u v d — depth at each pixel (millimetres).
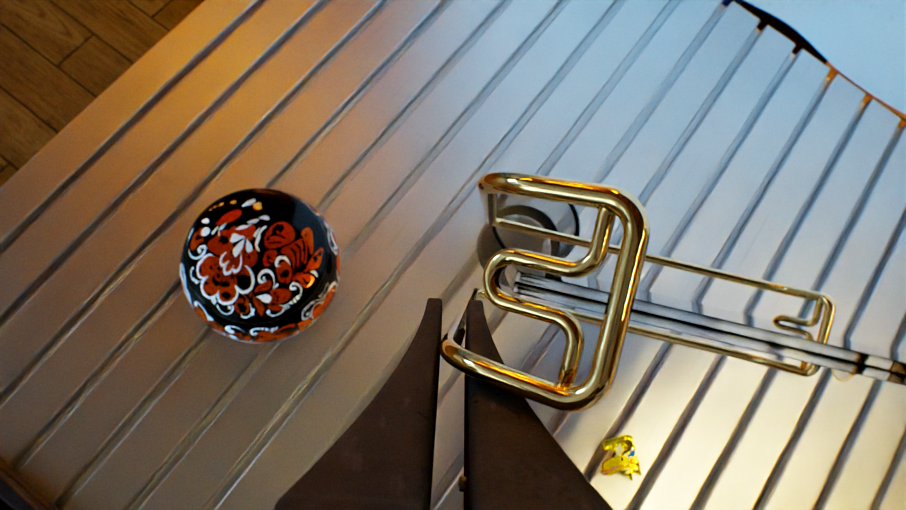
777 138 671
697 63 686
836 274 633
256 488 518
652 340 592
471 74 650
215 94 612
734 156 659
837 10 665
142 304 549
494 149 633
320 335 559
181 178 585
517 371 117
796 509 562
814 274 630
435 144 625
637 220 107
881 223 656
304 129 612
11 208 559
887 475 590
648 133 654
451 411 553
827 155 672
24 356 526
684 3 708
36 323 534
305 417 538
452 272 588
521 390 115
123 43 1447
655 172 642
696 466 563
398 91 635
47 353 540
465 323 172
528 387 114
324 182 599
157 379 533
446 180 614
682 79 678
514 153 630
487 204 166
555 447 107
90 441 513
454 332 146
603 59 674
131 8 1475
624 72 674
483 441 108
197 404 531
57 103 1388
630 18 693
